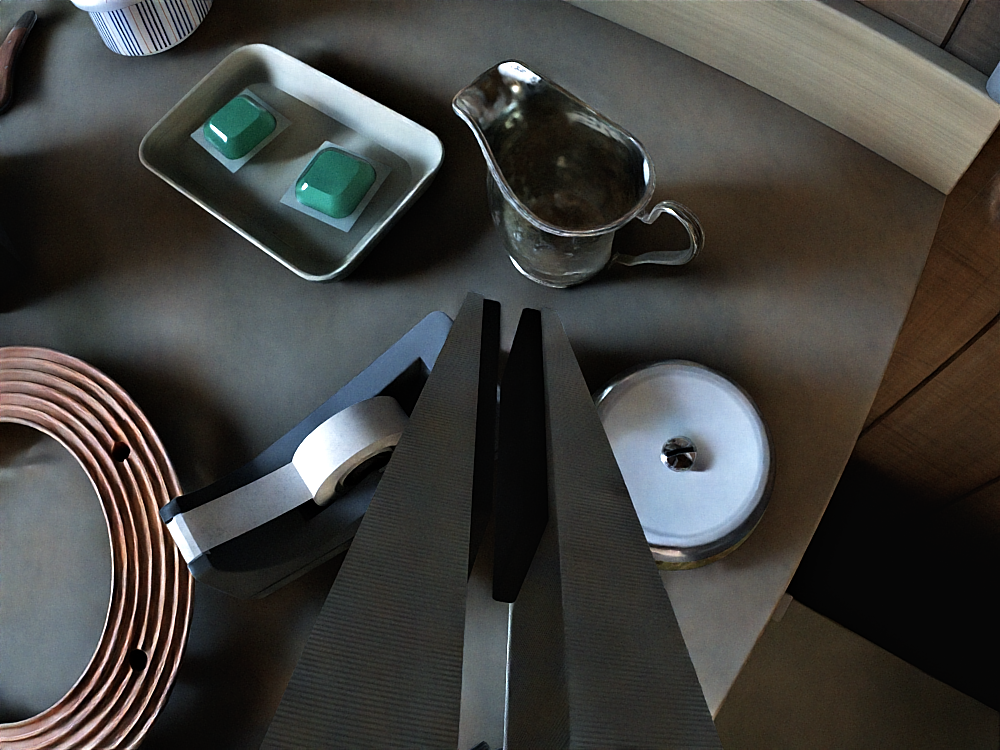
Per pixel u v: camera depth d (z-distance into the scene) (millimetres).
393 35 497
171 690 333
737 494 347
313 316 423
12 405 387
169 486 371
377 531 54
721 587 363
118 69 503
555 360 79
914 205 438
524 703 56
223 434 401
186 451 398
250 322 423
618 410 363
